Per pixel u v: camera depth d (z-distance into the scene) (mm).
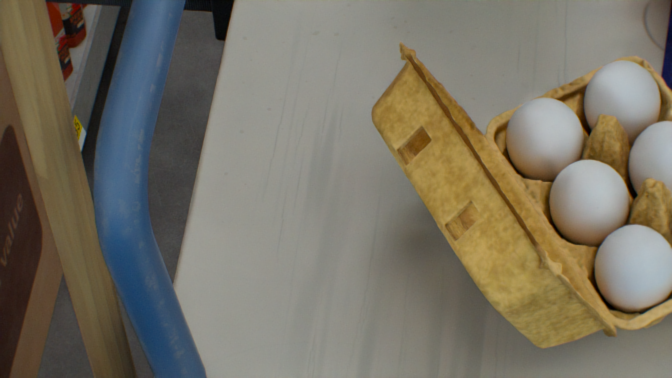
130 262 780
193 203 957
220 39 1085
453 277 921
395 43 1023
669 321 900
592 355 889
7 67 779
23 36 752
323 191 959
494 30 1027
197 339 903
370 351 895
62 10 1921
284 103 998
